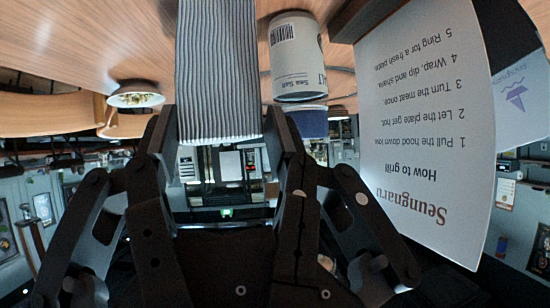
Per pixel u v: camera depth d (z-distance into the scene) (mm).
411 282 56
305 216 63
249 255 57
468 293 1464
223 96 110
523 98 99
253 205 5979
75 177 3259
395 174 161
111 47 175
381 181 181
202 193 6046
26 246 993
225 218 5968
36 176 2191
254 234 63
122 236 3883
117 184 66
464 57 83
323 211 96
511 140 117
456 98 95
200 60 103
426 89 119
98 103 417
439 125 112
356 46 201
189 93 103
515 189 1556
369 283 62
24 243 988
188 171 5516
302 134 182
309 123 181
